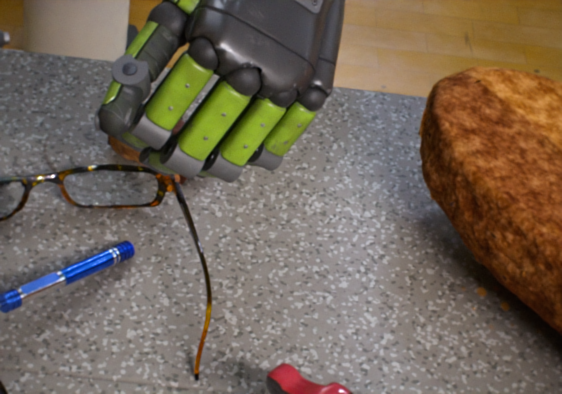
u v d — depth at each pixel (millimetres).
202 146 647
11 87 845
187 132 645
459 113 753
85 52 2230
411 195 817
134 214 777
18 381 681
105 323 715
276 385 641
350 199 808
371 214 801
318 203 802
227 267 755
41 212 769
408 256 779
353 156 836
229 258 761
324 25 664
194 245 765
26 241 751
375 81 2398
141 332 714
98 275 739
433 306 753
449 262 779
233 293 742
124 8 2233
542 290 708
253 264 759
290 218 790
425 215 806
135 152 803
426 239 791
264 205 795
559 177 729
